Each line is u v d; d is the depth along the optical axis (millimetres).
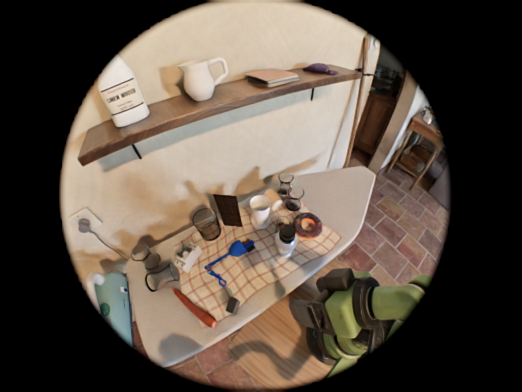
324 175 792
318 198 703
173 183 575
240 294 480
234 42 403
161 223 654
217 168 639
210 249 578
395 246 1404
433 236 1413
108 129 316
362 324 187
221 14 341
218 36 375
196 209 712
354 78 511
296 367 436
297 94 620
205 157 581
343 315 193
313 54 542
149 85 367
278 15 402
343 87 726
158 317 442
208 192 689
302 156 889
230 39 393
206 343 401
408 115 1430
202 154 568
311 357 452
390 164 2055
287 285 492
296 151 835
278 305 564
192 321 437
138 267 543
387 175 2004
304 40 492
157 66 351
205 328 425
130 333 408
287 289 485
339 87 712
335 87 700
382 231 1515
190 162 562
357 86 772
